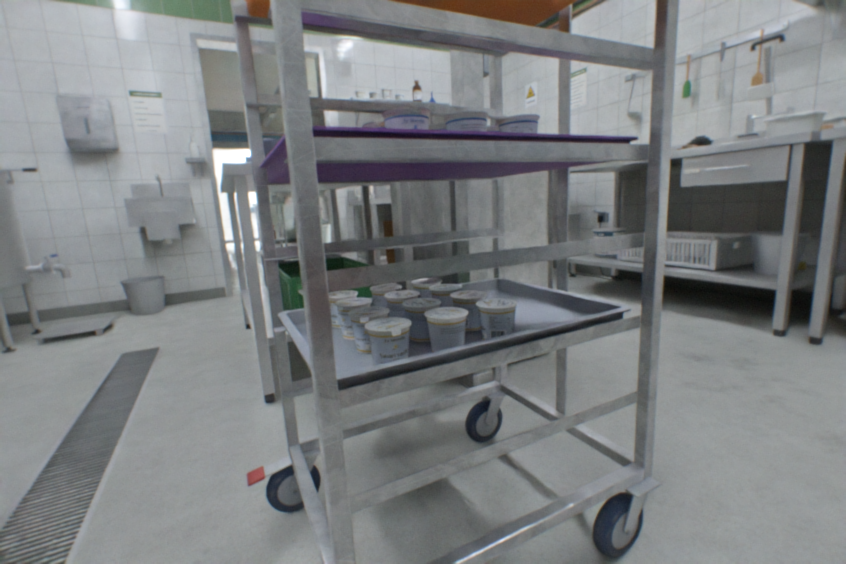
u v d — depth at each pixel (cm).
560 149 60.0
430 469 57.7
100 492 105.4
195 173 326.9
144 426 137.9
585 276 350.9
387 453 115.2
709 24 254.4
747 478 97.4
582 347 187.3
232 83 657.0
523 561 78.4
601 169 274.8
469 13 77.9
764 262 204.1
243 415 141.6
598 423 124.3
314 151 42.3
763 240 202.0
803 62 217.4
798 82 220.3
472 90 131.8
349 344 72.1
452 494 97.5
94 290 308.7
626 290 292.1
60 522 95.7
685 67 270.1
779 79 227.3
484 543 62.6
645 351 74.0
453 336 62.4
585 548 80.6
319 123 916.8
